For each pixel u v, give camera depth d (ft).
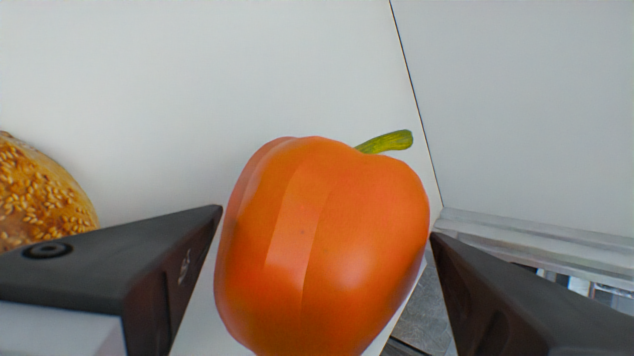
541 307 0.213
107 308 0.170
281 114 0.780
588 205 1.118
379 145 0.475
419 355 2.892
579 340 0.181
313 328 0.299
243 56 0.687
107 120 0.521
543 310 0.209
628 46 0.778
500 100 1.056
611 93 0.863
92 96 0.503
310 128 0.855
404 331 3.078
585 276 1.165
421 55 1.112
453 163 1.346
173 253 0.234
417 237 0.339
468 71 1.054
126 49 0.529
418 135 1.293
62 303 0.170
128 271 0.190
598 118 0.922
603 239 1.133
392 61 1.099
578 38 0.827
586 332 0.187
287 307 0.295
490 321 0.238
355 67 0.960
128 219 0.561
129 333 0.183
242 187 0.401
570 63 0.874
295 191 0.317
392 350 2.954
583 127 0.962
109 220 0.540
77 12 0.476
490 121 1.126
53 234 0.402
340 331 0.299
